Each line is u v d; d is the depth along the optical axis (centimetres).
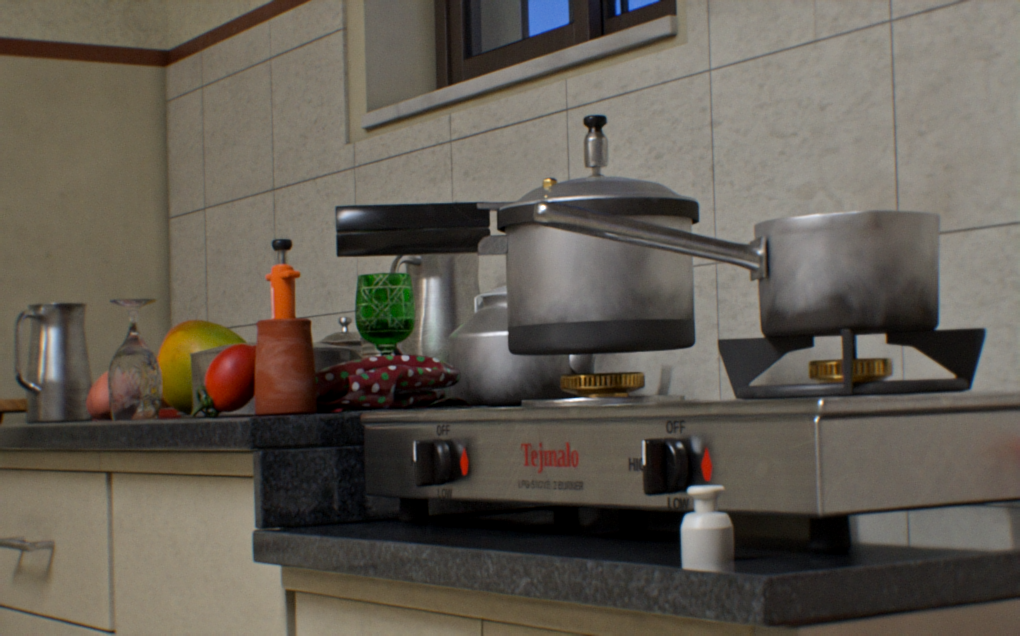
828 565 125.1
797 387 146.7
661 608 128.4
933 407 135.8
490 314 217.1
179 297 353.3
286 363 194.3
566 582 138.4
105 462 230.1
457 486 172.2
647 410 147.0
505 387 213.2
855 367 151.1
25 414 340.7
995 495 139.7
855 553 133.5
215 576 204.4
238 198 329.9
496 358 213.5
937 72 185.8
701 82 217.9
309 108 305.6
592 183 178.1
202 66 343.2
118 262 351.8
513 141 252.7
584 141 184.9
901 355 190.3
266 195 319.9
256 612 195.3
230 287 333.1
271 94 318.0
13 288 340.5
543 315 177.4
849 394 144.7
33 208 343.2
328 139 299.8
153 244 355.8
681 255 179.7
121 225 352.4
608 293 175.4
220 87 336.3
